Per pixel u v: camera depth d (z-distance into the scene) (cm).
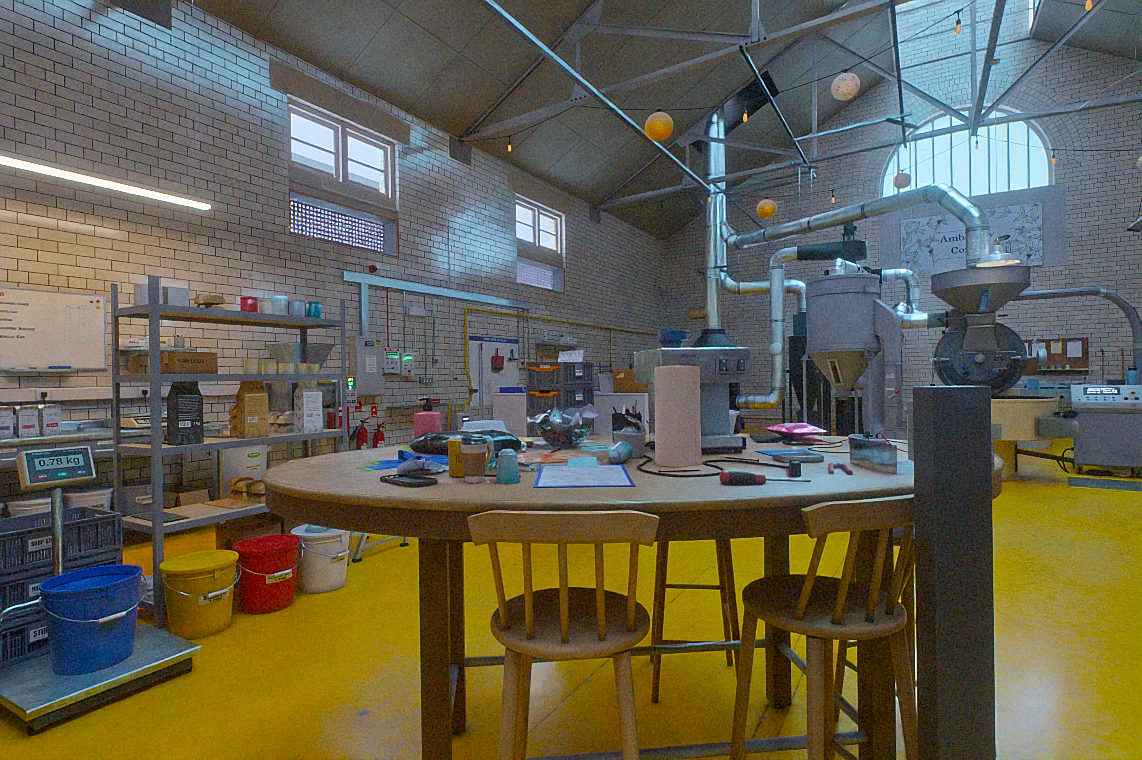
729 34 679.9
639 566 396.7
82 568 284.9
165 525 310.8
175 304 342.9
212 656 275.7
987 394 115.8
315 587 355.1
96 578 262.4
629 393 582.6
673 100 1036.1
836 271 750.4
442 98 799.8
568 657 117.4
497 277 958.7
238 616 322.4
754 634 148.3
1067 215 1156.1
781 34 652.6
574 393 563.6
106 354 497.8
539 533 115.1
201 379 326.9
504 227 976.3
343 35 656.4
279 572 326.3
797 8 963.2
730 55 682.1
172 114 545.6
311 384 394.8
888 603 131.3
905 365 1297.4
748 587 149.8
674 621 306.9
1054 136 1164.7
